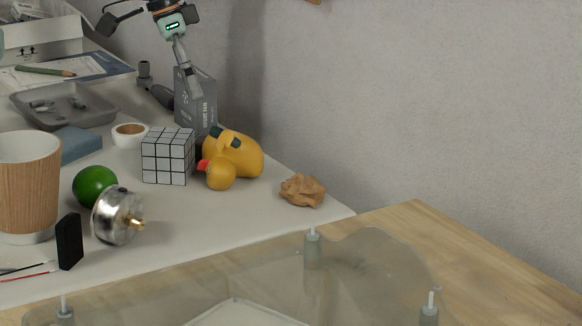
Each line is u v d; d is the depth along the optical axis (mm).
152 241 1181
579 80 965
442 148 1169
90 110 1560
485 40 1068
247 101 1540
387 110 1245
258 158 1320
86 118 1478
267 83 1478
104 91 1652
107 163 1385
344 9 1277
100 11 1979
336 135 1352
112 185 1159
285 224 1228
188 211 1255
